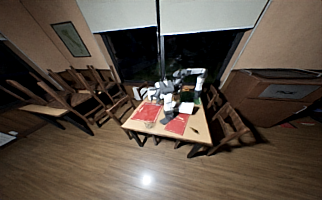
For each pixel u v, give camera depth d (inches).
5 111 50.62
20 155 47.68
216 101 72.08
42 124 65.34
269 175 35.80
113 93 94.07
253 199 30.47
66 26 54.46
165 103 27.45
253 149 44.89
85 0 43.08
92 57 67.31
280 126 56.41
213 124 60.35
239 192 32.06
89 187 35.11
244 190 32.44
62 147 50.63
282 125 55.82
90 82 69.24
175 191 33.03
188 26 41.82
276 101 40.26
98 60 68.10
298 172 36.20
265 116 47.88
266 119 49.26
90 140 53.81
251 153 43.29
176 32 44.19
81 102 44.17
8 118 52.02
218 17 37.69
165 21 42.30
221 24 39.00
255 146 46.15
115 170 39.71
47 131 61.67
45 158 45.70
